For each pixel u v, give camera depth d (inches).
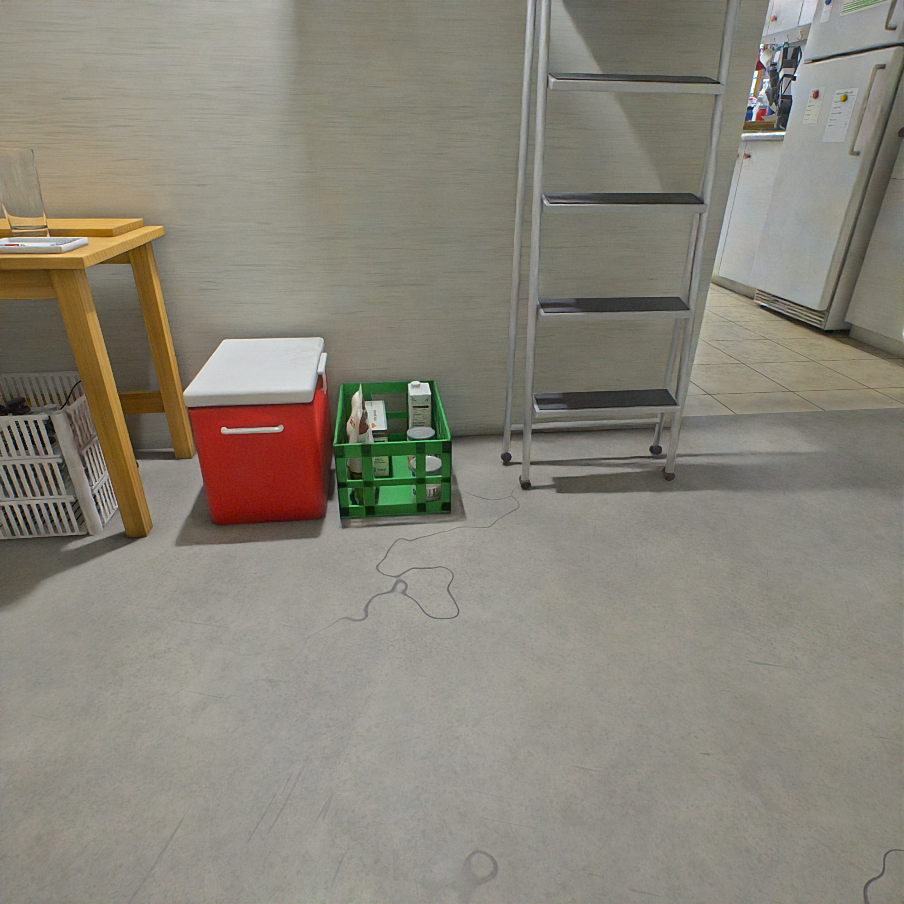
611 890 28.12
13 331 60.81
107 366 46.89
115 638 42.14
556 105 57.36
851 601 46.48
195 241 59.01
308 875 28.56
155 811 31.22
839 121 105.45
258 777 32.97
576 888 28.18
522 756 34.29
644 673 39.84
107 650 41.13
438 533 54.08
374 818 31.02
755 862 29.30
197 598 45.96
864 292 107.20
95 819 30.82
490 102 56.56
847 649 41.97
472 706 37.33
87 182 55.56
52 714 36.46
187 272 60.24
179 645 41.61
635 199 52.41
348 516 55.93
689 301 56.58
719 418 78.18
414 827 30.63
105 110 53.17
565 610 45.21
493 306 65.70
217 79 53.12
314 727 35.85
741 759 34.27
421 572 49.08
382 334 65.63
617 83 48.24
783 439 72.66
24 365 62.50
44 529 52.50
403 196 59.43
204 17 50.99
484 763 33.87
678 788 32.67
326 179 57.88
